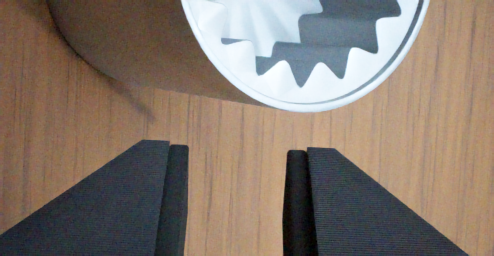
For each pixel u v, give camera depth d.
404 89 0.229
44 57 0.184
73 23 0.177
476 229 0.245
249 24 0.173
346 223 0.094
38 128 0.185
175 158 0.106
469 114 0.240
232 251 0.210
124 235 0.090
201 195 0.204
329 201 0.098
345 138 0.222
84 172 0.191
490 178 0.246
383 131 0.227
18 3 0.181
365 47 0.164
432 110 0.234
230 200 0.208
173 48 0.151
